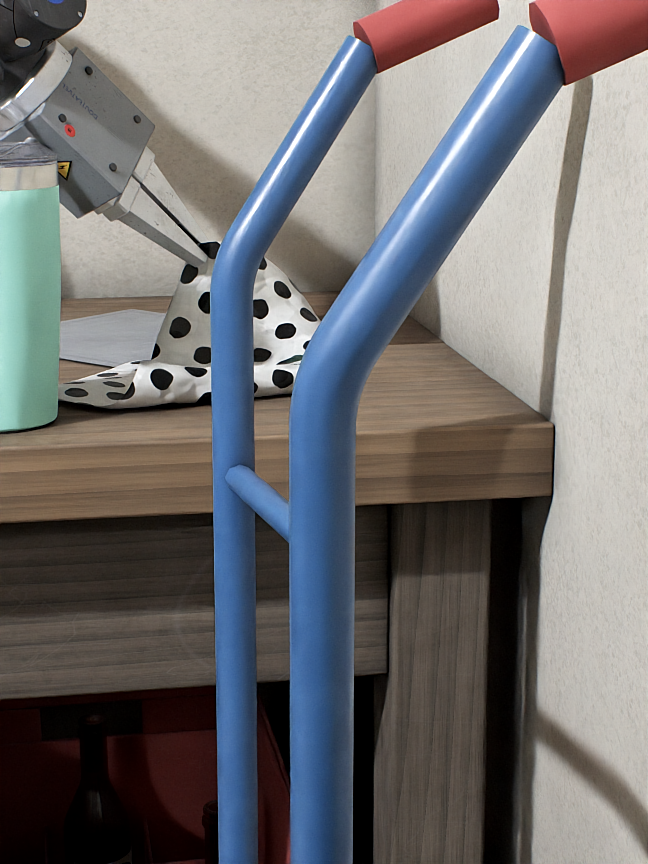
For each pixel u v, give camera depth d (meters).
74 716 1.675
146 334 1.344
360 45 0.861
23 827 1.516
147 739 1.517
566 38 0.531
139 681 1.072
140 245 1.569
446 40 0.875
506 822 1.189
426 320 1.386
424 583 1.078
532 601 1.095
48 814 1.517
